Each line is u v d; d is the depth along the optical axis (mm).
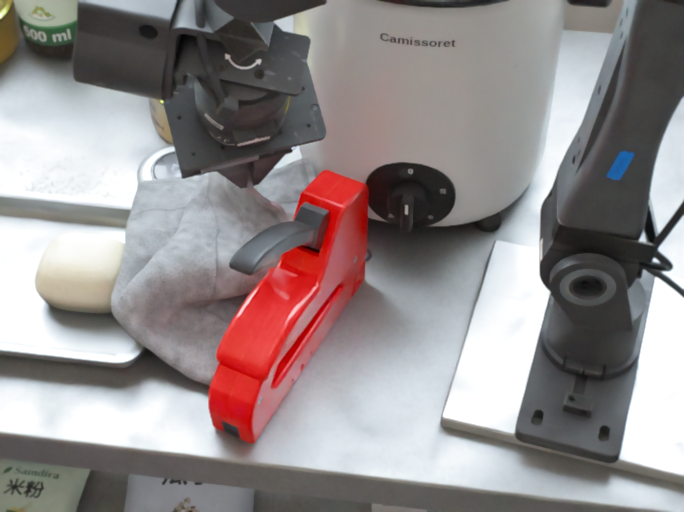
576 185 845
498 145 1025
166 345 988
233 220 1038
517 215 1109
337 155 1051
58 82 1221
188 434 965
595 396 960
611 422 945
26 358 1010
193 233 1016
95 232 1091
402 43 941
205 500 1527
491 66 960
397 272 1068
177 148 899
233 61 807
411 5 914
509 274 1051
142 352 993
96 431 966
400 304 1046
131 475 1577
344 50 968
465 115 989
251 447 957
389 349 1016
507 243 1073
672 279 980
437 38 934
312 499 1582
